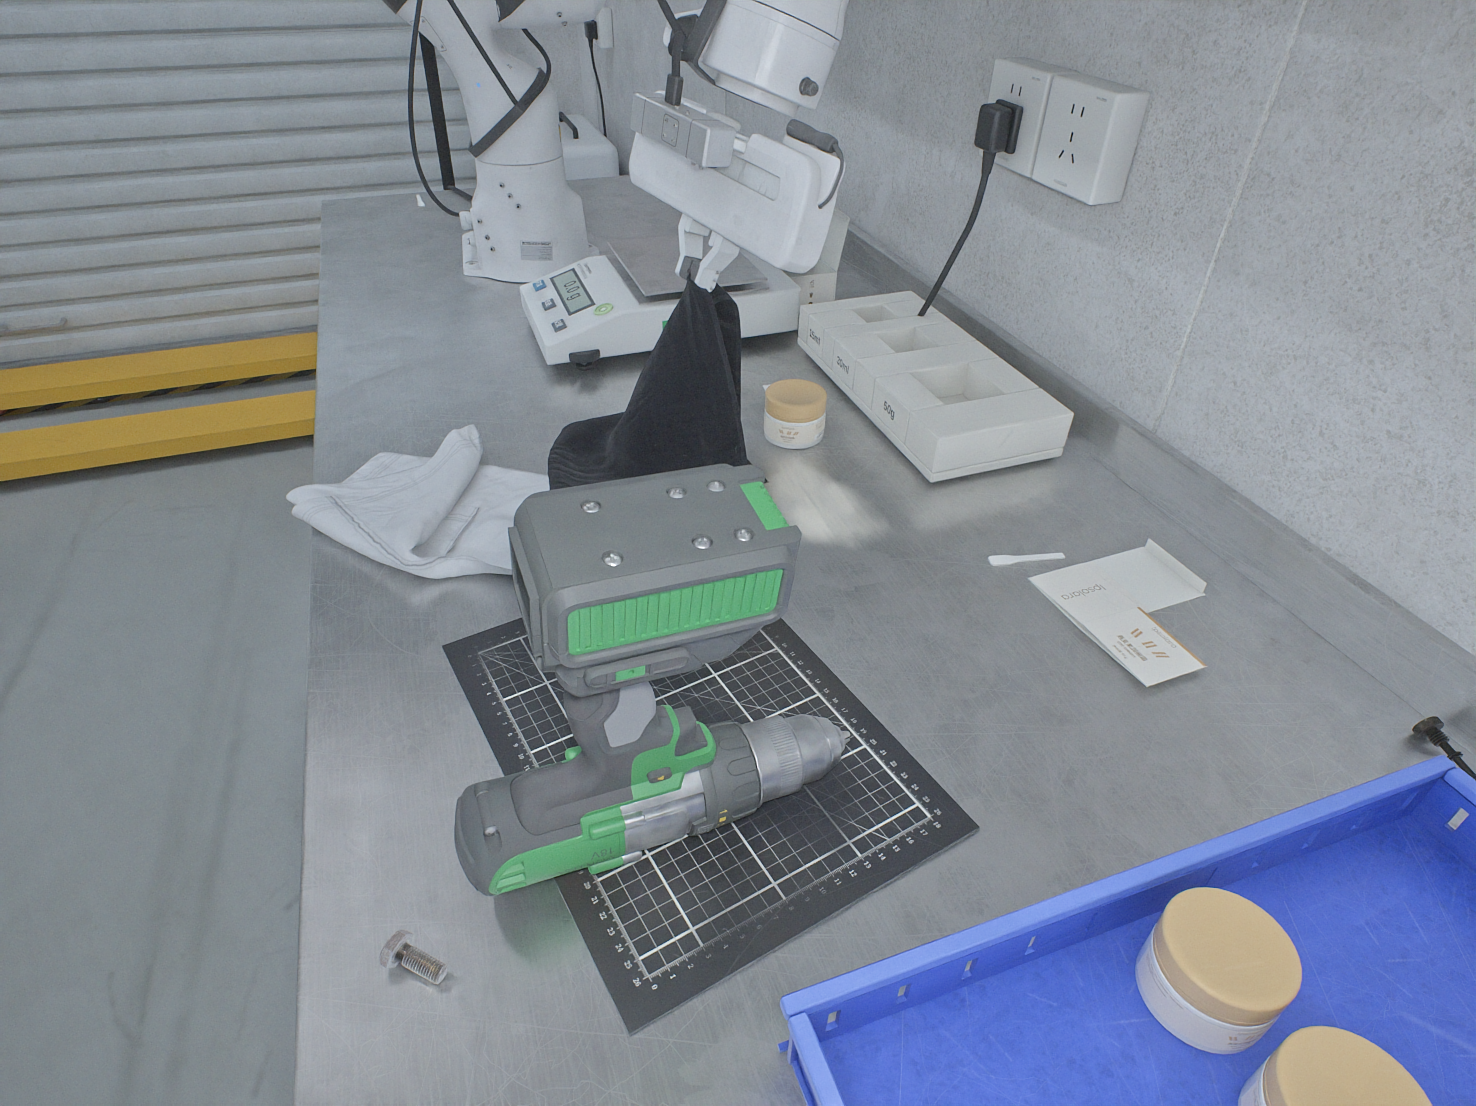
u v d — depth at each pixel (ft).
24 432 6.934
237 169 7.662
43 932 3.996
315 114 7.584
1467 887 1.528
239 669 5.313
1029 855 1.592
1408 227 1.775
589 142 7.261
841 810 1.649
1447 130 1.675
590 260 3.394
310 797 1.669
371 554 2.197
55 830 4.416
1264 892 1.515
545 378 3.049
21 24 6.613
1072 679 1.942
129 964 3.886
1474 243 1.671
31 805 4.531
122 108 7.146
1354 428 1.967
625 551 1.058
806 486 2.532
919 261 3.530
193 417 7.157
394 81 7.636
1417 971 1.409
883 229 3.746
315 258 8.261
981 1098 1.254
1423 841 1.600
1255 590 2.193
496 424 2.794
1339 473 2.023
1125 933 1.453
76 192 7.339
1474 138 1.636
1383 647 1.922
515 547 1.082
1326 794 1.707
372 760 1.740
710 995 1.386
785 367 3.142
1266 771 1.749
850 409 2.903
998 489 2.537
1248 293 2.150
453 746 1.771
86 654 5.395
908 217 3.540
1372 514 1.968
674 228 4.339
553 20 3.275
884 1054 1.299
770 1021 1.356
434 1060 1.305
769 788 1.562
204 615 5.689
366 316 3.445
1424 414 1.820
